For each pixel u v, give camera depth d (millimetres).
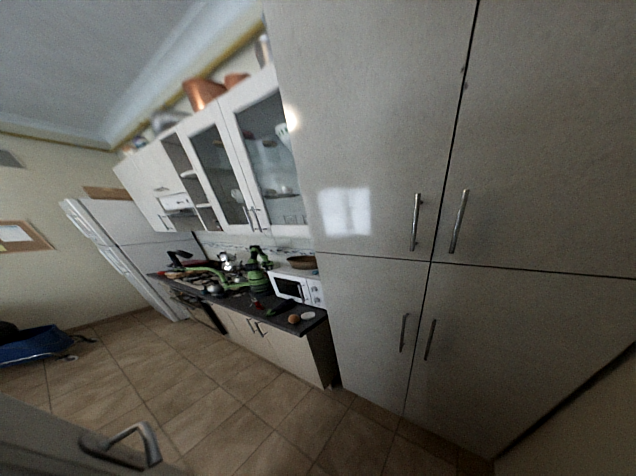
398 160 396
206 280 1579
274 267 1729
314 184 525
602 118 254
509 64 267
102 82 1226
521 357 498
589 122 261
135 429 364
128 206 1703
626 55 224
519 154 308
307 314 990
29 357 1507
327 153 461
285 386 1349
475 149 330
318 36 352
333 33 340
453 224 409
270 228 972
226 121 750
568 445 487
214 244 2079
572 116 265
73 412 1201
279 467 908
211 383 1390
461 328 541
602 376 445
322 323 1000
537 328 439
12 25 866
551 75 256
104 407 1228
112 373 1507
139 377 1461
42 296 1891
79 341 1789
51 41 945
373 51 327
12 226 1680
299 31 362
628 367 393
